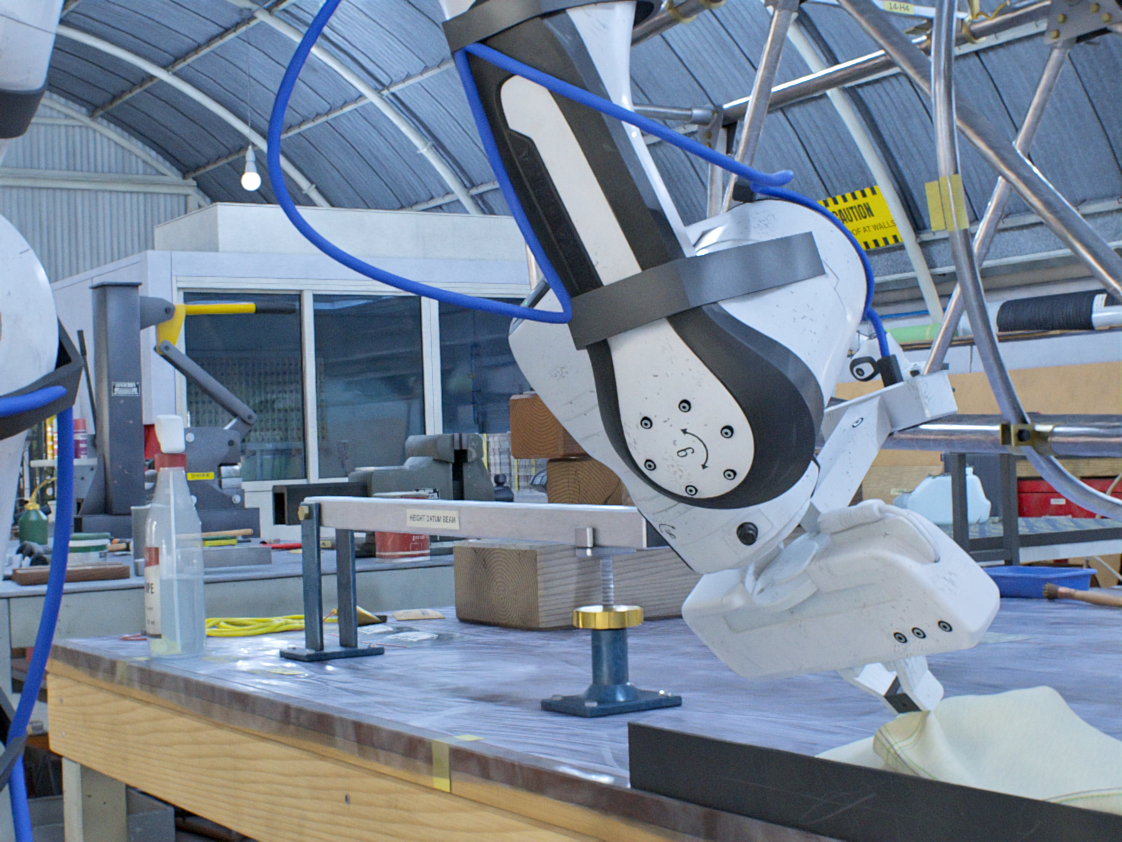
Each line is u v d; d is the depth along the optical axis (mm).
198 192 19272
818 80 2200
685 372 769
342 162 16731
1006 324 10516
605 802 1071
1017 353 9456
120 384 4356
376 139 15931
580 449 2148
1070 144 10382
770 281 803
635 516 1326
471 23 748
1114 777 954
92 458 7887
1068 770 958
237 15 14992
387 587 3370
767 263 805
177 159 19019
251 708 1544
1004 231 11105
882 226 11833
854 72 2152
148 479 5225
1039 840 781
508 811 1177
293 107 16320
